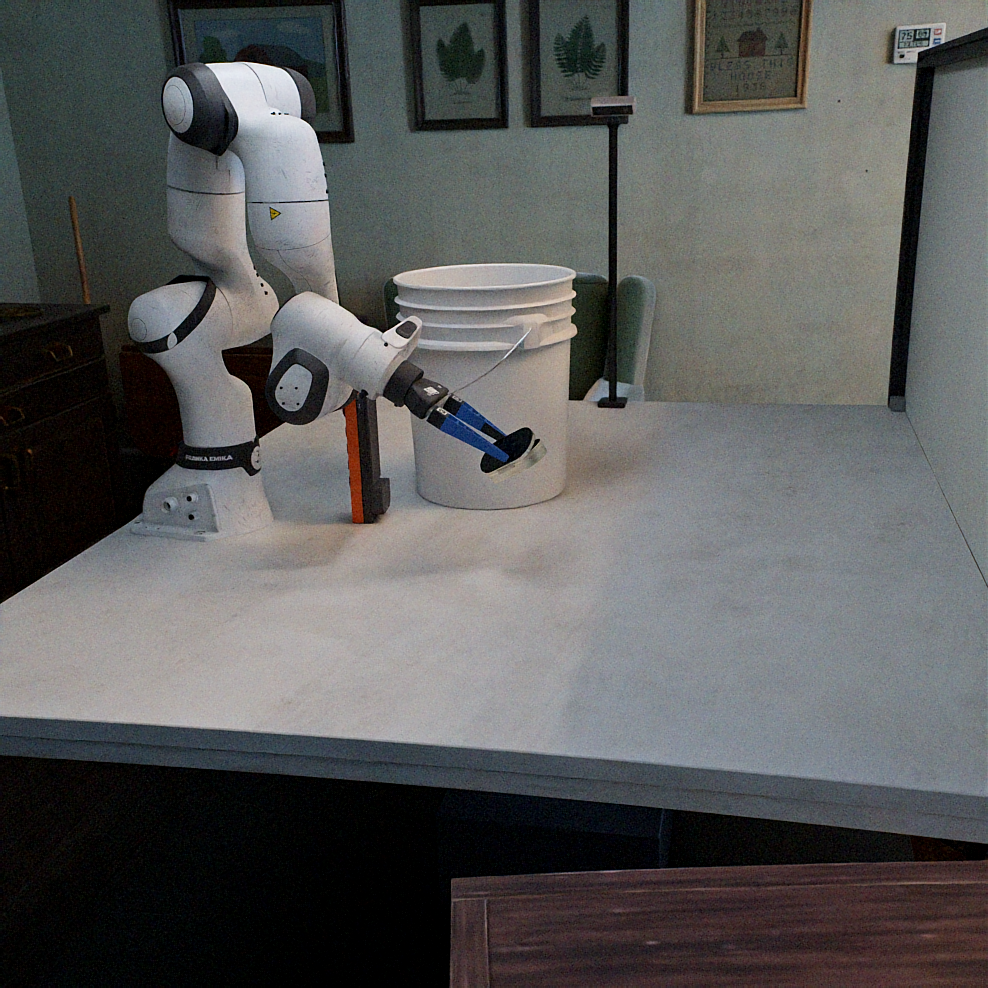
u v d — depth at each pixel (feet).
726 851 6.323
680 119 11.451
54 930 7.114
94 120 12.695
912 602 5.036
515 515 6.273
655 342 12.134
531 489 6.388
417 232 12.315
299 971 5.561
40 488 10.935
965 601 5.035
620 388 11.000
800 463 7.036
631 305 11.090
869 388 11.830
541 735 4.038
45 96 12.731
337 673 4.540
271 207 5.201
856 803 3.746
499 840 5.781
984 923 2.876
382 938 5.748
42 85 12.702
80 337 11.457
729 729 4.045
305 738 4.106
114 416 12.081
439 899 5.961
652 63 11.358
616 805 5.859
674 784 3.861
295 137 5.168
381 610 5.108
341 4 11.735
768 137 11.336
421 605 5.146
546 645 4.718
